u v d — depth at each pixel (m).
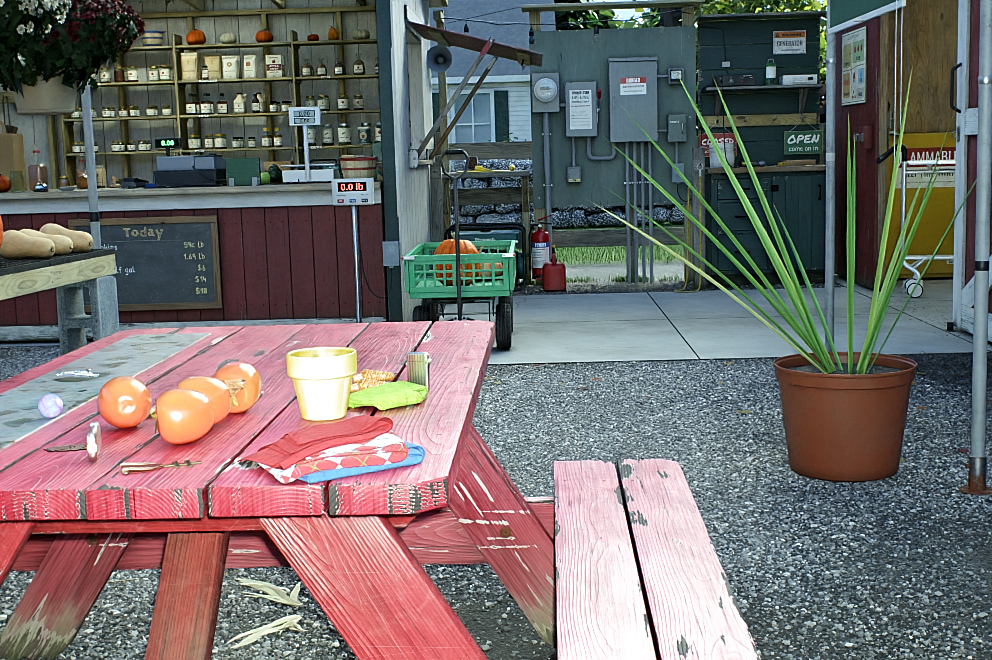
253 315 7.842
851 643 2.817
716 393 5.675
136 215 7.778
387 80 7.628
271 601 3.208
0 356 7.442
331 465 1.539
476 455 2.751
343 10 10.223
